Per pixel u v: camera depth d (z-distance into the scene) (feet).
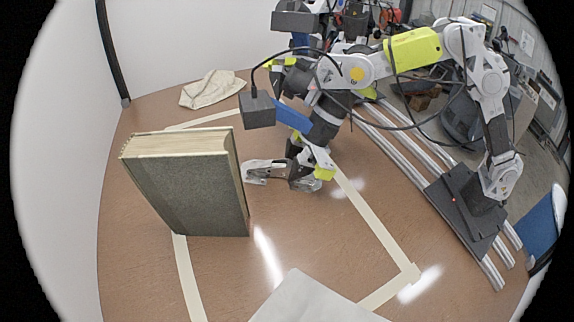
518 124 4.428
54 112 0.744
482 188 1.023
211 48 2.312
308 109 2.046
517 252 0.920
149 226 1.115
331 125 1.147
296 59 1.308
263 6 2.205
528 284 0.655
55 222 0.604
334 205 1.307
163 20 1.797
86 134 1.164
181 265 0.978
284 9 1.087
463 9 11.169
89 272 0.747
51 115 0.709
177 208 0.892
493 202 0.958
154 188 0.778
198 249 1.058
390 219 1.234
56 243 0.553
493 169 0.892
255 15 2.251
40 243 0.414
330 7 1.138
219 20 2.111
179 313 0.791
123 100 2.031
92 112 1.298
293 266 1.031
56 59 0.703
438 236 1.129
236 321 0.807
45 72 0.592
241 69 2.695
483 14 9.598
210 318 0.801
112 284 0.806
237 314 0.833
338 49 1.057
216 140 0.732
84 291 0.613
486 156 0.995
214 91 2.157
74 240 0.729
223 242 1.103
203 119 1.886
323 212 1.271
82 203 0.937
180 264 0.981
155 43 1.929
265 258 1.056
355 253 1.084
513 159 0.749
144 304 0.781
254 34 2.427
